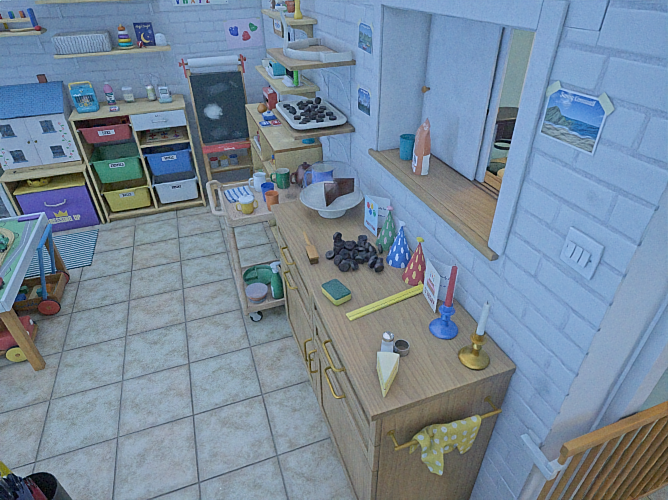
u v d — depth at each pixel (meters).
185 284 2.807
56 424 1.961
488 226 1.269
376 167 1.847
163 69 3.386
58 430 1.936
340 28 1.913
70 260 3.049
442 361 1.199
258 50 3.548
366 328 1.312
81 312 2.596
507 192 1.058
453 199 1.416
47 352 2.330
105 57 3.211
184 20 3.256
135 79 3.356
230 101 3.388
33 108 2.982
